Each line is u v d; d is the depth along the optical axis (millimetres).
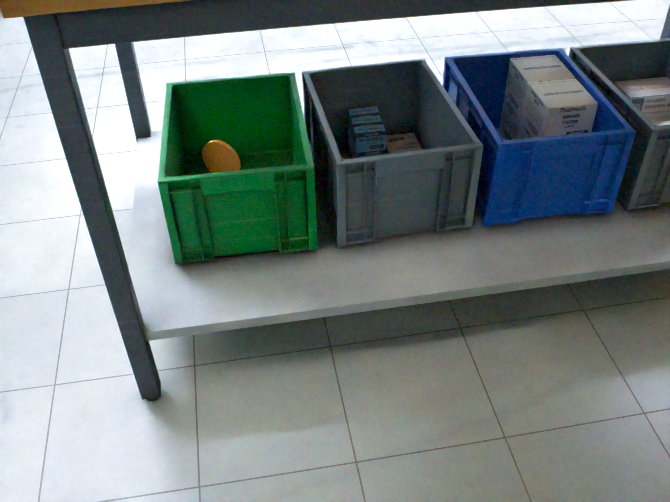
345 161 1397
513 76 1726
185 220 1438
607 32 2804
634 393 1484
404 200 1497
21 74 2610
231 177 1374
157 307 1415
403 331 1627
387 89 1746
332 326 1642
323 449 1397
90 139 1090
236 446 1405
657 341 1591
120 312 1306
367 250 1534
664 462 1359
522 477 1343
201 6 971
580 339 1600
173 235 1445
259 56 2678
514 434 1415
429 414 1455
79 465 1375
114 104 2426
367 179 1441
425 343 1599
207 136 1745
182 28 986
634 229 1574
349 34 2811
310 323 1650
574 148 1472
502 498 1311
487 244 1543
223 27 996
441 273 1476
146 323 1382
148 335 1371
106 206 1154
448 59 1719
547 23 2871
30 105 2434
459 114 1525
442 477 1346
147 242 1565
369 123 1699
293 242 1515
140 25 973
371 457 1382
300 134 1475
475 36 2784
